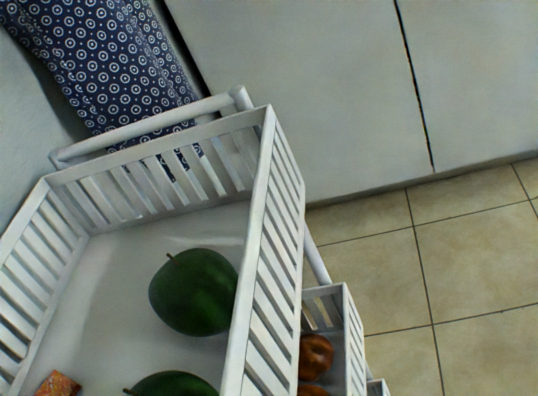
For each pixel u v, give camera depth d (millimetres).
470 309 1022
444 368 942
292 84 1163
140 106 664
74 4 580
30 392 428
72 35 597
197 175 521
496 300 1010
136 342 430
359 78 1133
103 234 599
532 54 1032
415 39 1051
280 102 1200
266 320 316
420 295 1108
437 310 1057
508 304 989
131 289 493
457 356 950
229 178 519
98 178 538
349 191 1365
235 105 468
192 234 526
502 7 971
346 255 1303
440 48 1057
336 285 619
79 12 586
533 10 963
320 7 1028
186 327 371
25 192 576
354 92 1159
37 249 512
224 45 1112
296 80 1155
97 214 577
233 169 1323
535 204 1163
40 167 612
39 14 578
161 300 374
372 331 1086
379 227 1334
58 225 555
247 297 289
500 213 1192
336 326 681
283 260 378
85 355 441
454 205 1281
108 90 642
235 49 1116
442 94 1134
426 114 1176
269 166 402
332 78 1141
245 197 534
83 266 561
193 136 487
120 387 395
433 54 1069
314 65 1124
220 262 387
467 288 1067
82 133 717
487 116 1157
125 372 406
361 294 1182
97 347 444
